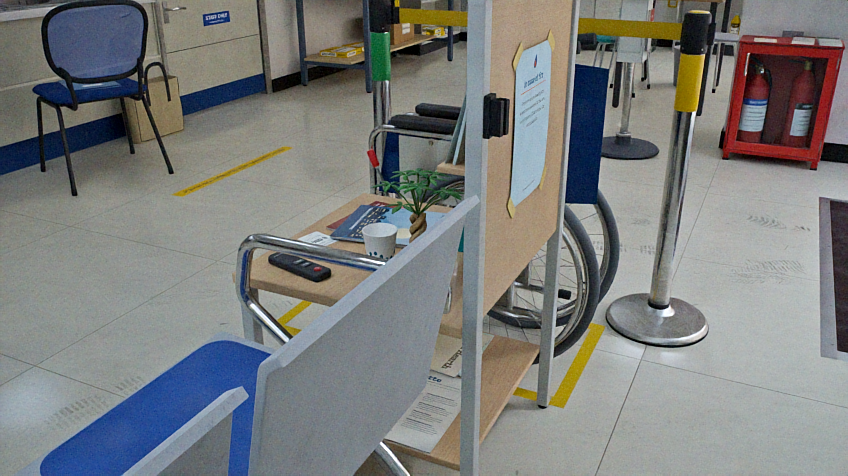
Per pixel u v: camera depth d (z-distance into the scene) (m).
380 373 1.054
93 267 2.773
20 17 3.644
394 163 2.158
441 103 5.215
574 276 2.696
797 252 2.885
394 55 6.977
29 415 1.947
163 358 2.198
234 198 3.453
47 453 1.163
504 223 1.393
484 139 1.198
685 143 2.125
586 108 1.876
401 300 1.020
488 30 1.133
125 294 2.573
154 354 2.219
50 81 3.868
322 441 0.940
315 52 5.959
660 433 1.875
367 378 1.010
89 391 2.046
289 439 0.839
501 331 2.338
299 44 5.633
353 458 1.086
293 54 5.700
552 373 2.122
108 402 1.999
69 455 1.124
